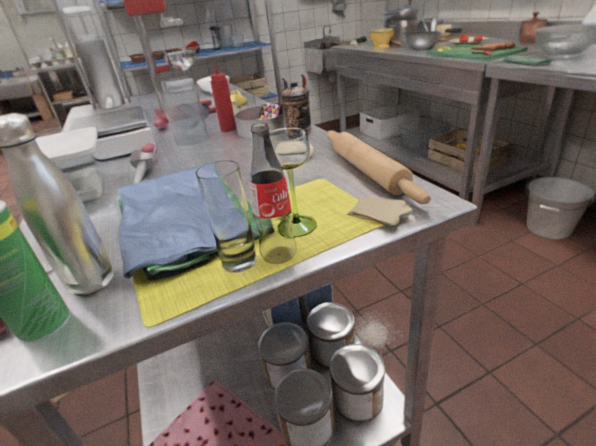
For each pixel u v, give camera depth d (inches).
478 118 73.77
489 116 70.05
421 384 35.84
